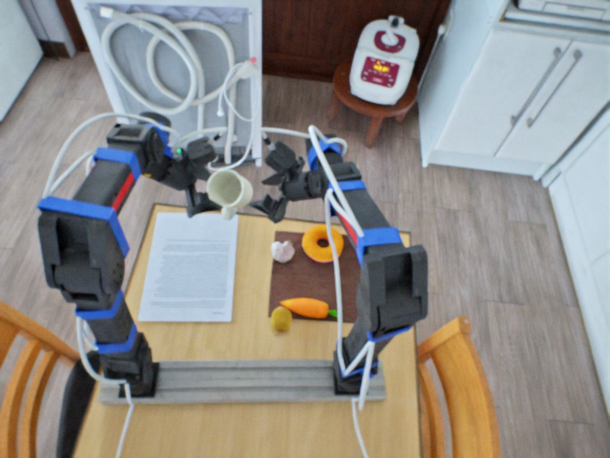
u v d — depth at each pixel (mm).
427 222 2105
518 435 1630
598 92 1768
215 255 1094
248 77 1651
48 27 2330
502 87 1785
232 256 1097
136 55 1587
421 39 2324
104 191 606
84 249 593
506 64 1694
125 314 700
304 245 1098
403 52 1965
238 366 918
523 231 2126
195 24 1483
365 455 868
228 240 1120
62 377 1598
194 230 1127
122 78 1634
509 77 1742
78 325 644
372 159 2286
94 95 2354
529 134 1989
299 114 2413
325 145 777
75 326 1699
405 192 2190
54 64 2452
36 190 2008
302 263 1103
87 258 585
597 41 1604
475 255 2030
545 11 1545
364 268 567
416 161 2306
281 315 981
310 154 801
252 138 2002
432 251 2021
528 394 1713
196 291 1040
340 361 790
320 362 937
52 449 1476
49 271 575
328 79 2581
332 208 728
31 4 2224
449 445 1591
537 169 2254
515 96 1818
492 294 1931
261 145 2270
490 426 839
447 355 984
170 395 876
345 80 2202
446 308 1876
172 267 1067
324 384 914
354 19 2270
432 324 1832
